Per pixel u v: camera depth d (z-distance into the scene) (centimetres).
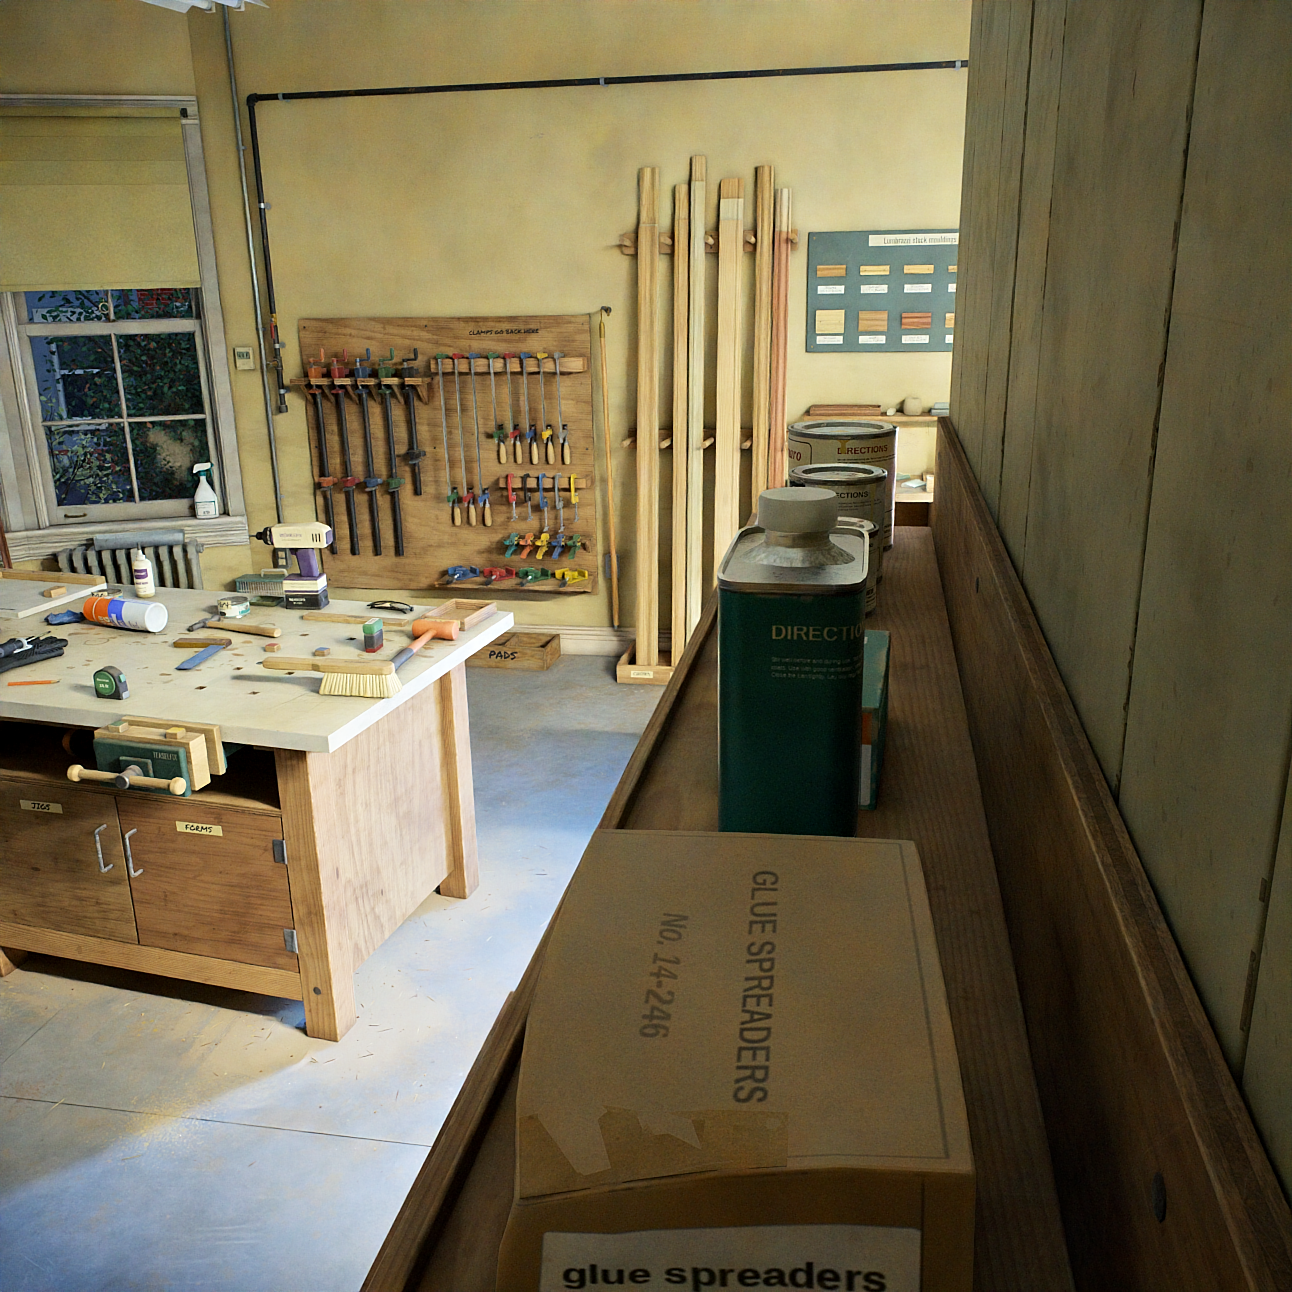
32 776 305.9
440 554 592.0
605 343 548.8
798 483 108.3
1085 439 46.5
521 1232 29.7
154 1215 246.2
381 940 324.3
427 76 528.4
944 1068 30.8
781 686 48.2
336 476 589.8
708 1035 33.4
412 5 520.8
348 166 546.2
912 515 543.0
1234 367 27.7
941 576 112.0
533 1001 34.6
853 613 47.1
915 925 37.5
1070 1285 35.1
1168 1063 26.0
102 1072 290.6
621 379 552.3
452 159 536.9
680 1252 28.6
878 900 39.0
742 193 516.4
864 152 505.6
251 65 540.7
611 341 548.0
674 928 38.3
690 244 525.6
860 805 65.4
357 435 581.6
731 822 50.5
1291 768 23.0
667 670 545.6
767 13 496.7
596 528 575.6
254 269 566.7
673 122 515.7
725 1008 34.6
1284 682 23.6
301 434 588.7
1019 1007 48.1
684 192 520.3
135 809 297.8
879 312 521.1
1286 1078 22.6
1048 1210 37.9
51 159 538.9
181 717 275.2
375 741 313.4
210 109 549.8
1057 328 55.5
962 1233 27.6
